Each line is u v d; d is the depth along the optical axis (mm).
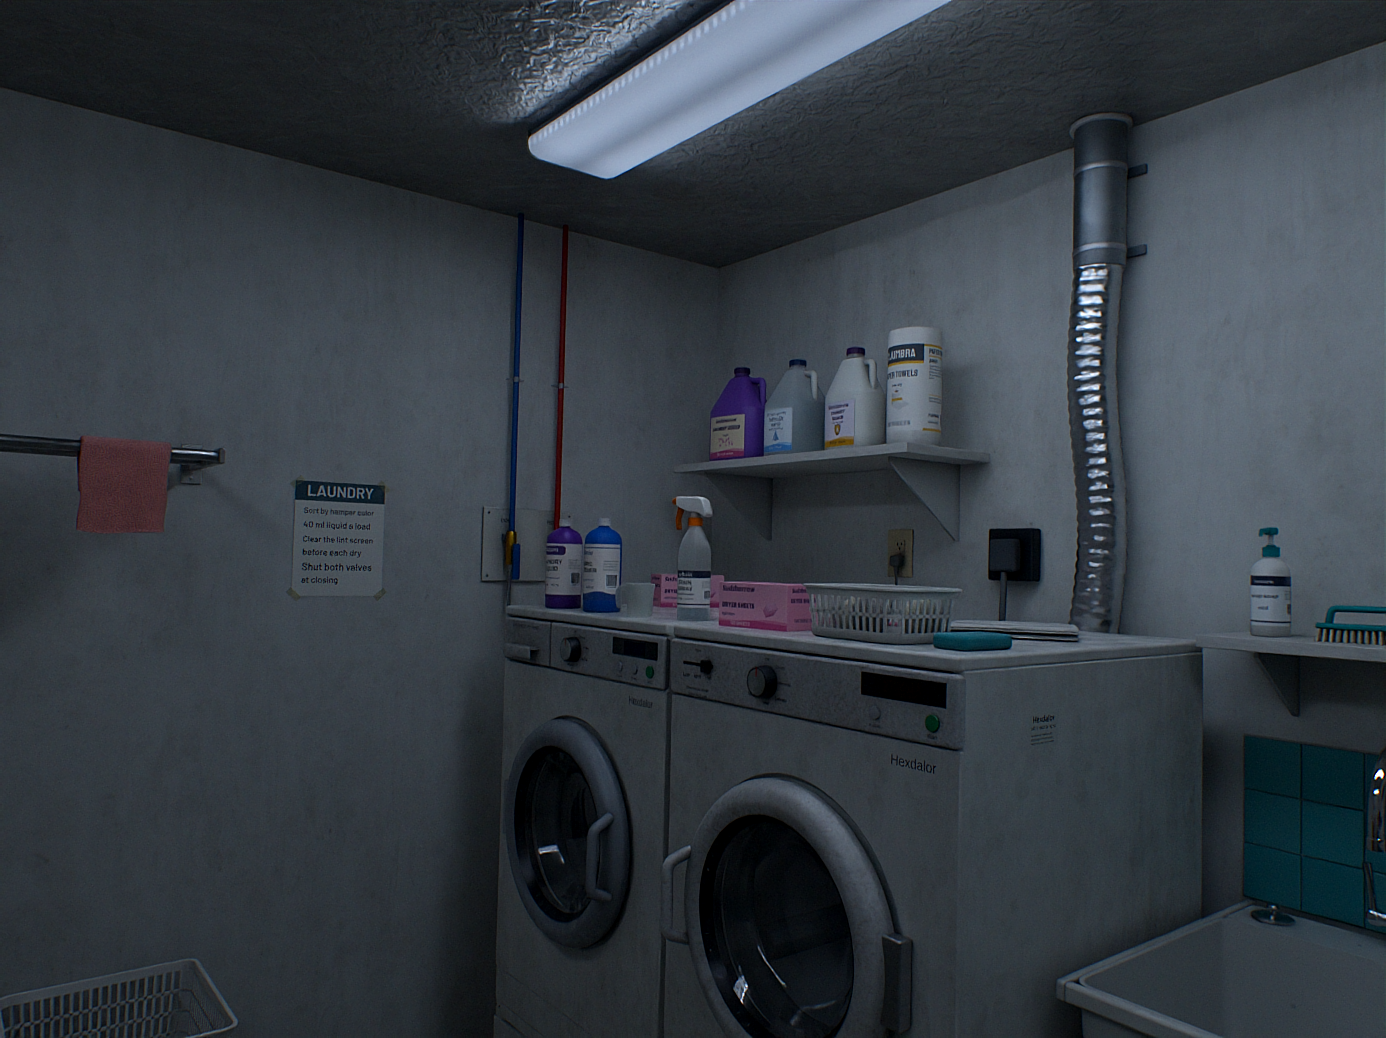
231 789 2312
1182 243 2025
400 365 2572
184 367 2263
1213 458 1959
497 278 2743
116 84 2034
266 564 2365
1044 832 1523
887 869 1499
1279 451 1864
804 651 1657
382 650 2533
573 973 2187
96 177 2162
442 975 2620
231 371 2324
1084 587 2043
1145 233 2088
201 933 2269
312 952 2418
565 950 2217
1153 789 1723
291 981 2388
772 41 1693
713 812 1753
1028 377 2296
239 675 2326
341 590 2470
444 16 1746
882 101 2028
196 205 2283
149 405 2219
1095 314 2057
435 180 2518
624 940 2037
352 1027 2475
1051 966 1530
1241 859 1888
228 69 1959
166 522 2237
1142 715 1704
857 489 2704
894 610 1761
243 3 1720
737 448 2776
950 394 2470
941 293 2505
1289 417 1852
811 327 2871
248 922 2331
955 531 2421
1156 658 1735
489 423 2723
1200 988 1701
